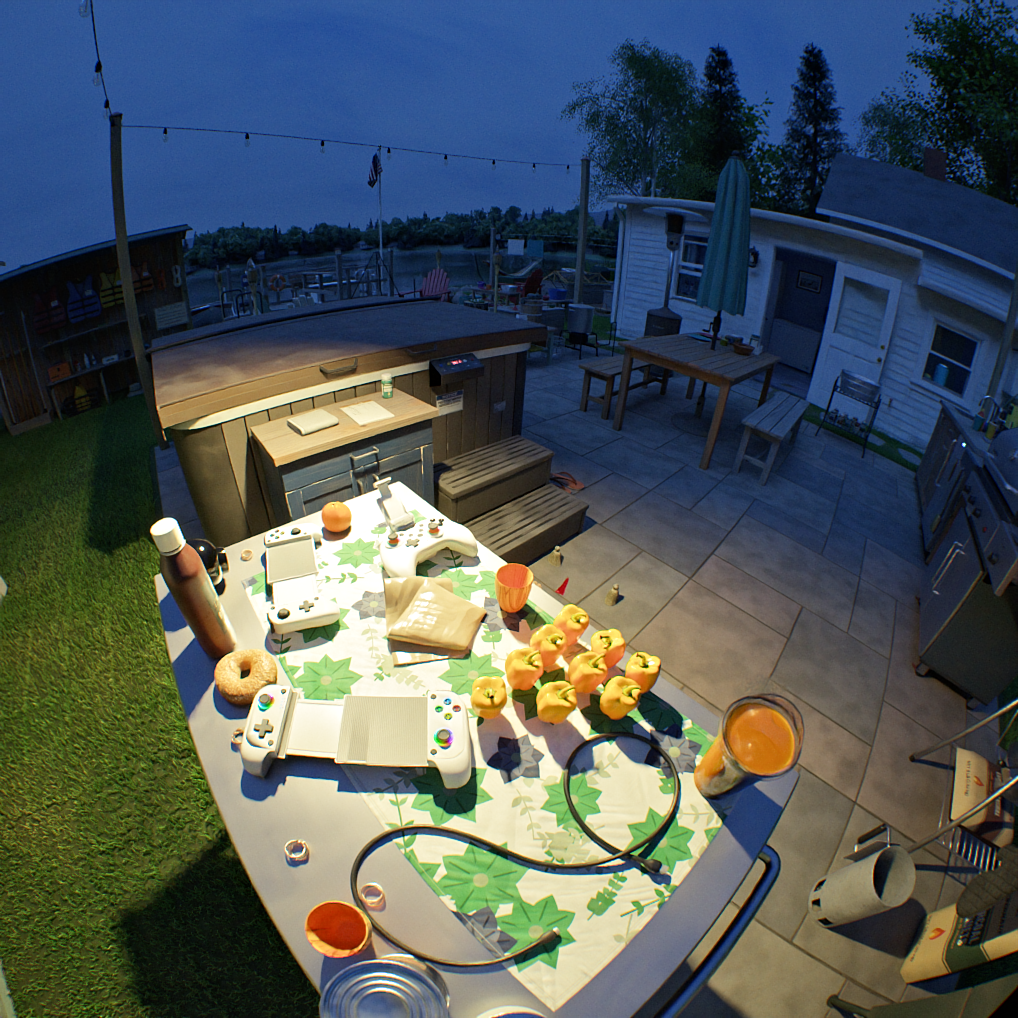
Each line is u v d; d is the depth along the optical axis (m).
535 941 0.241
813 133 9.057
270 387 1.503
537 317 4.748
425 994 0.152
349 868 0.307
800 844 0.779
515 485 2.140
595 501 2.507
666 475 2.792
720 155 13.693
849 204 4.668
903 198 4.068
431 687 0.507
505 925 0.261
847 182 4.922
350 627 0.587
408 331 2.059
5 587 1.581
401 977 0.162
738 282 2.706
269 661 0.500
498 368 2.242
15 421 3.668
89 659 1.348
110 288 3.835
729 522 2.312
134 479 2.663
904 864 0.437
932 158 3.558
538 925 0.259
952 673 0.989
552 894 0.286
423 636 0.554
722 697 1.335
